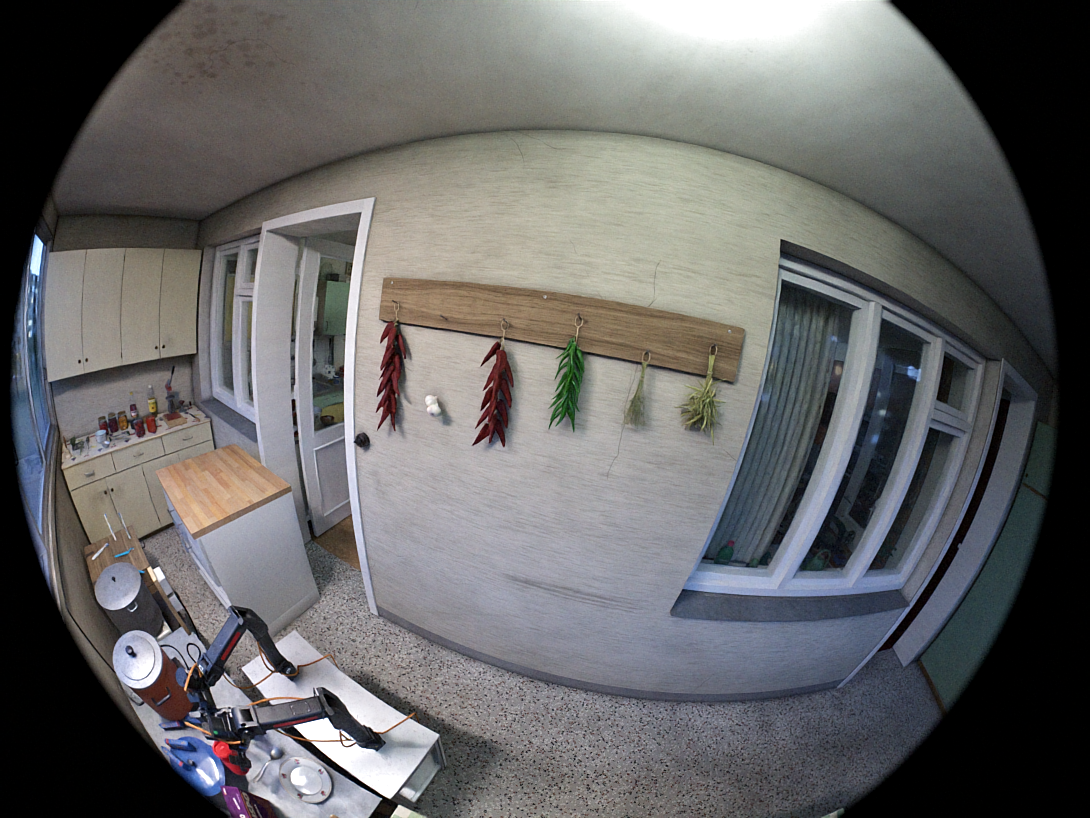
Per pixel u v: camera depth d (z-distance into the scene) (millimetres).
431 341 1162
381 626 1554
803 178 711
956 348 649
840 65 214
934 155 211
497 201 1008
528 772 799
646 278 937
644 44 422
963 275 481
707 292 895
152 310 1281
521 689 1319
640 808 550
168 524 1397
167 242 1362
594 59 515
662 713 1140
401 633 1548
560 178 941
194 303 1683
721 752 786
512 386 1061
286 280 1600
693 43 371
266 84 453
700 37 345
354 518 1457
